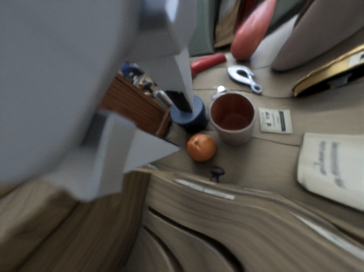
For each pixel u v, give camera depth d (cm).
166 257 8.6
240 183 19.1
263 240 6.1
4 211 6.3
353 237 8.7
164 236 9.3
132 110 20.4
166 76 5.5
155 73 5.3
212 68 32.1
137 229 10.9
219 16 118.6
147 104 23.2
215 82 29.4
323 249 5.4
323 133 14.8
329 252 5.4
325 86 15.8
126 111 19.2
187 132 28.1
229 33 124.6
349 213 12.5
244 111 20.7
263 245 6.0
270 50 24.2
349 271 5.3
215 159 23.0
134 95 19.5
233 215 7.5
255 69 24.4
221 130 16.1
